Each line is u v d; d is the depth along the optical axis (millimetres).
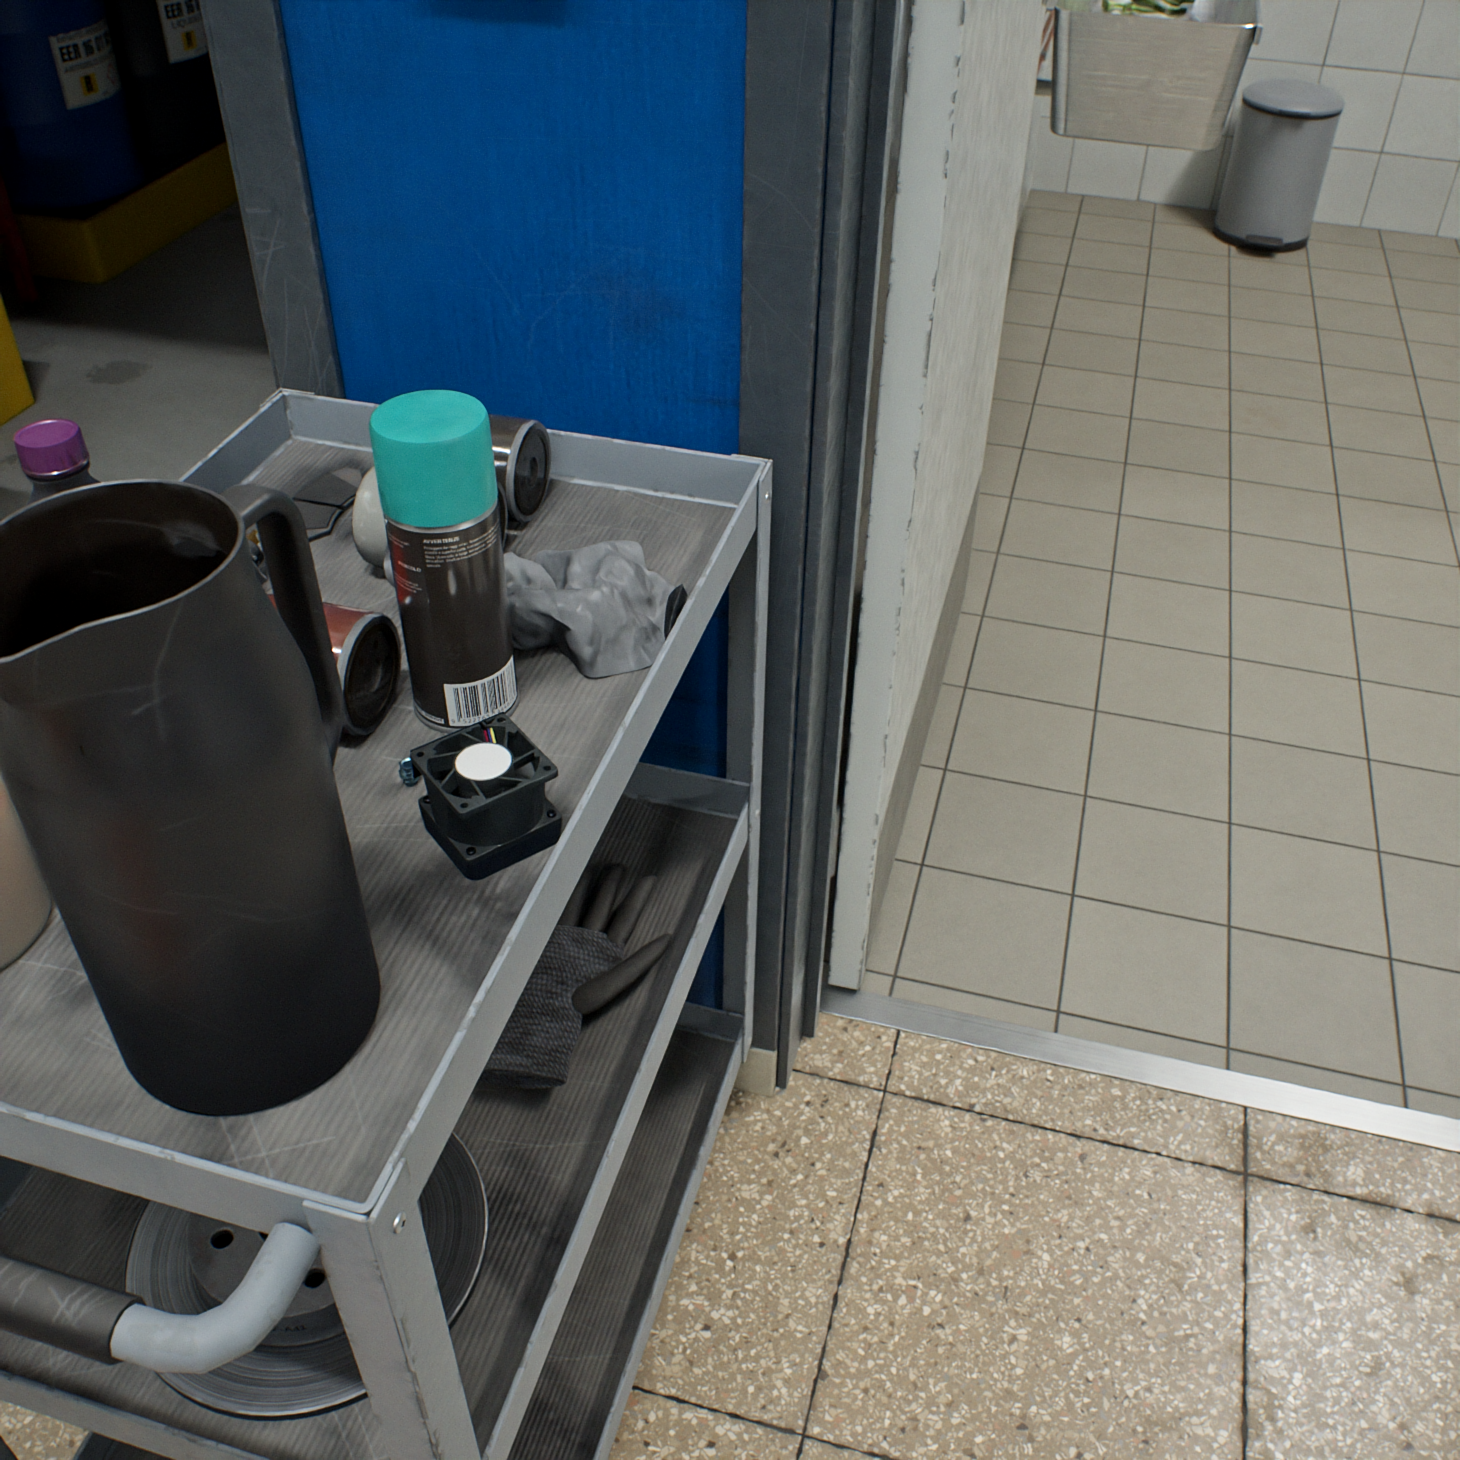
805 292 983
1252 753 2055
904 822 1930
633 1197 1329
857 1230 1453
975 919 1793
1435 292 3430
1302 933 1782
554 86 952
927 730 2011
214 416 2818
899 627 1348
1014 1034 1649
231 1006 592
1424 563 2465
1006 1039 1643
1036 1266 1424
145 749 507
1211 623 2310
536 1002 1078
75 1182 969
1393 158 3645
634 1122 1009
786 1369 1337
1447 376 3059
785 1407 1309
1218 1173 1510
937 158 1067
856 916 1610
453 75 966
